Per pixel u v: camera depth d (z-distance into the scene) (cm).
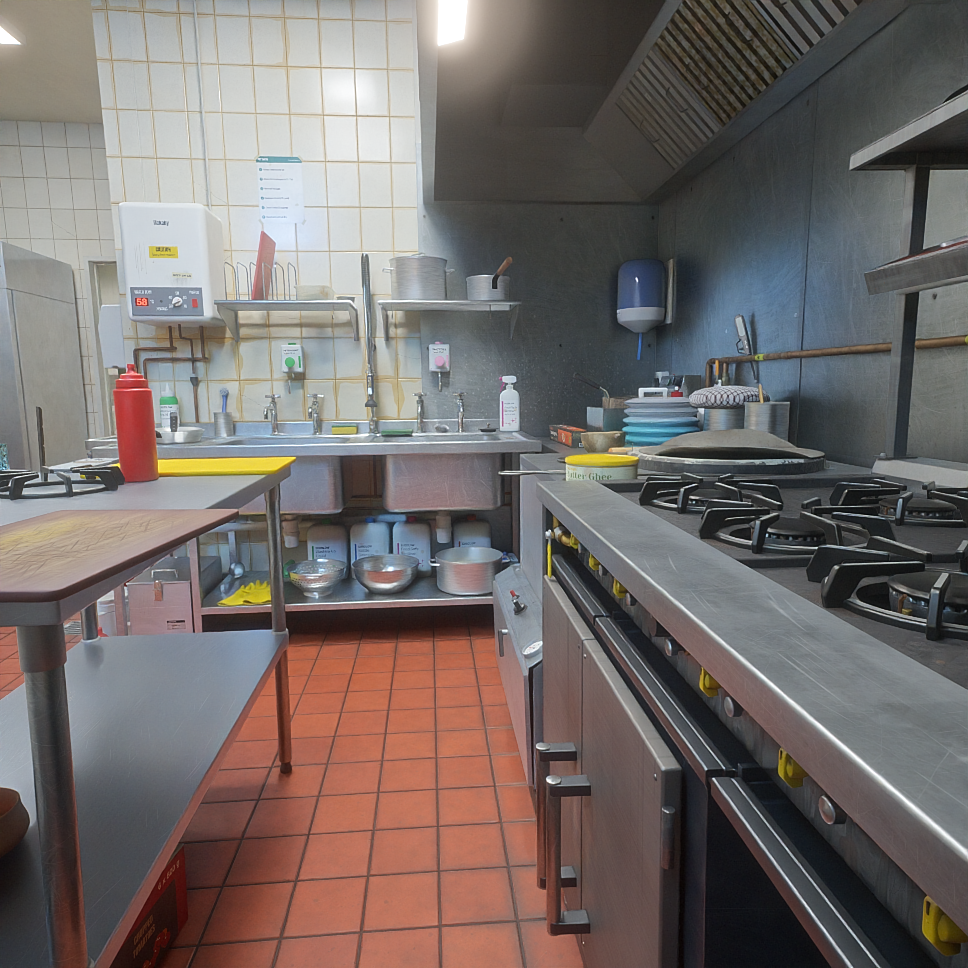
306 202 328.7
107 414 518.1
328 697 248.7
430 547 329.7
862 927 44.3
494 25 323.6
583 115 318.1
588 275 343.1
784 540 92.7
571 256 341.2
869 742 38.0
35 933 89.7
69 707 152.0
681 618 60.8
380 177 329.6
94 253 495.6
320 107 323.6
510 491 352.1
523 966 134.0
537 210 337.0
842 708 41.9
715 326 277.8
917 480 133.5
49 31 362.7
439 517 320.5
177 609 291.6
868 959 41.4
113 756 131.4
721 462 160.9
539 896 151.5
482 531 329.2
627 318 326.5
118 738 138.1
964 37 150.7
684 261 309.6
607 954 93.0
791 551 86.9
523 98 298.5
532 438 296.0
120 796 118.6
